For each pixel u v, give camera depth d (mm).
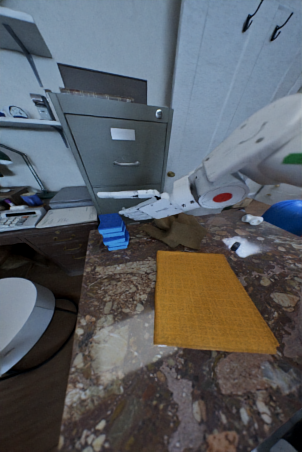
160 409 162
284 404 168
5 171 888
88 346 212
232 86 762
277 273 351
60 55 616
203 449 141
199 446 143
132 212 337
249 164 145
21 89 656
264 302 282
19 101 682
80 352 206
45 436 461
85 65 659
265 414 161
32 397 531
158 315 243
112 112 406
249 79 765
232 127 952
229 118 891
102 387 176
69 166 980
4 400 523
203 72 691
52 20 548
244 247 443
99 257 385
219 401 169
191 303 267
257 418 159
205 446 143
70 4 535
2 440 452
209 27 585
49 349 659
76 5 540
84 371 188
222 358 204
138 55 685
